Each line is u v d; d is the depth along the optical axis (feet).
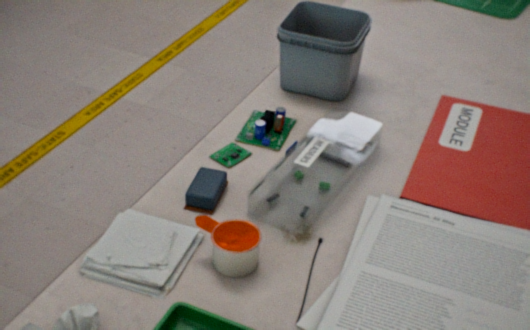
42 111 8.697
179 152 8.167
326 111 3.928
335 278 2.945
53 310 2.756
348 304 2.804
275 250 3.058
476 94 4.129
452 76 4.280
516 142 3.740
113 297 2.817
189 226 3.154
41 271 6.647
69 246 6.913
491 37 4.692
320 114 3.902
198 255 3.015
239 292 2.862
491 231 3.172
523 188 3.441
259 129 3.640
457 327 2.736
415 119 3.901
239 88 9.312
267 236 3.124
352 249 3.057
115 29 10.431
